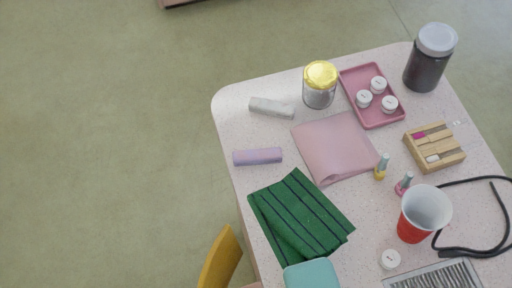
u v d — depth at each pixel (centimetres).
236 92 103.3
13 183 177.2
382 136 96.9
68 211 171.1
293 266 79.4
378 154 94.5
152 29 212.8
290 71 105.6
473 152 94.6
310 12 215.3
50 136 186.8
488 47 202.7
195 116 189.6
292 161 94.7
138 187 175.0
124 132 186.8
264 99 99.1
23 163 181.2
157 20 215.4
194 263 160.7
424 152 91.5
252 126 98.9
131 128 187.6
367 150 94.7
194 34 210.7
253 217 89.1
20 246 165.2
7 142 186.0
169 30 212.3
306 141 94.6
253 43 207.3
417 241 83.7
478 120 185.2
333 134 95.6
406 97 101.4
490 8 213.6
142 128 187.5
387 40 206.1
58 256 163.1
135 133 186.4
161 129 187.0
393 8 215.2
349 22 211.7
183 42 208.6
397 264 81.6
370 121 98.2
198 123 187.9
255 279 157.5
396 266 81.6
